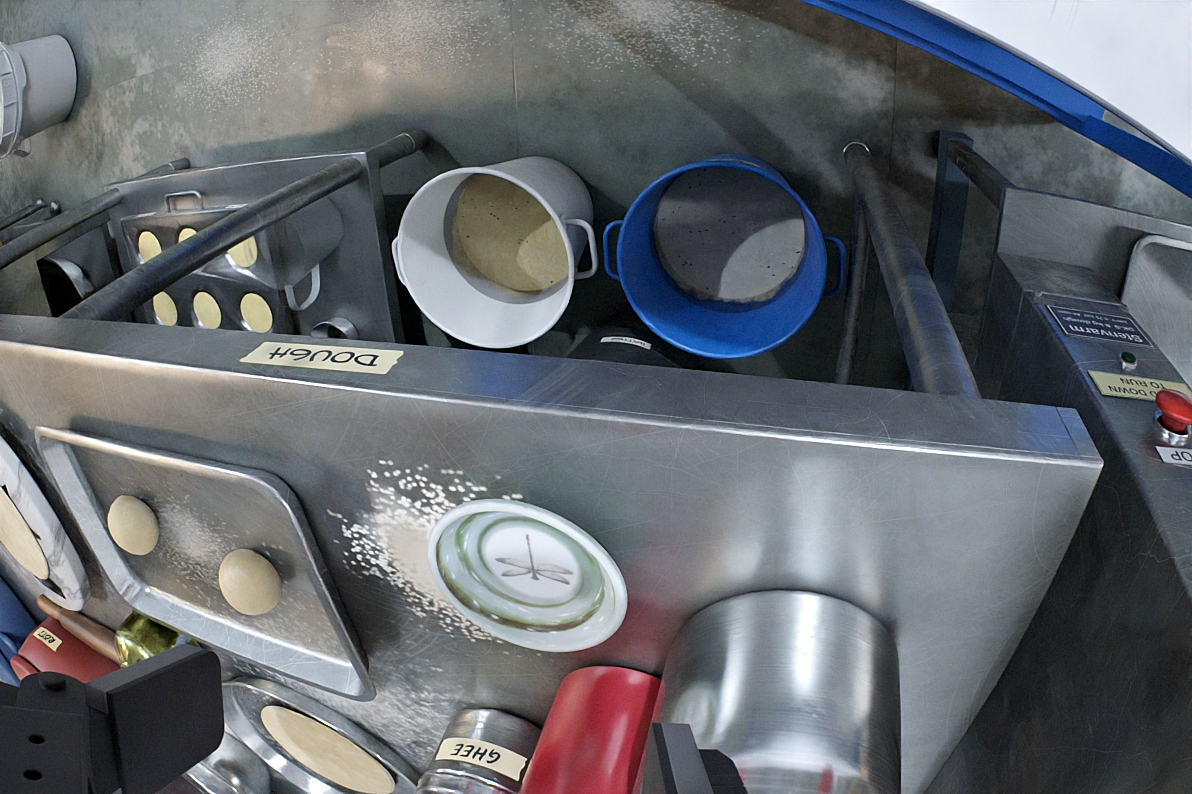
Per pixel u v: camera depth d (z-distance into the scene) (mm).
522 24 1001
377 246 1013
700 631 306
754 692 256
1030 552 268
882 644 289
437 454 315
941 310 433
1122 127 834
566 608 330
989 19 215
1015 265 602
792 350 1185
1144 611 281
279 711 524
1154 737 233
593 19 975
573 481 303
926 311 428
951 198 884
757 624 288
